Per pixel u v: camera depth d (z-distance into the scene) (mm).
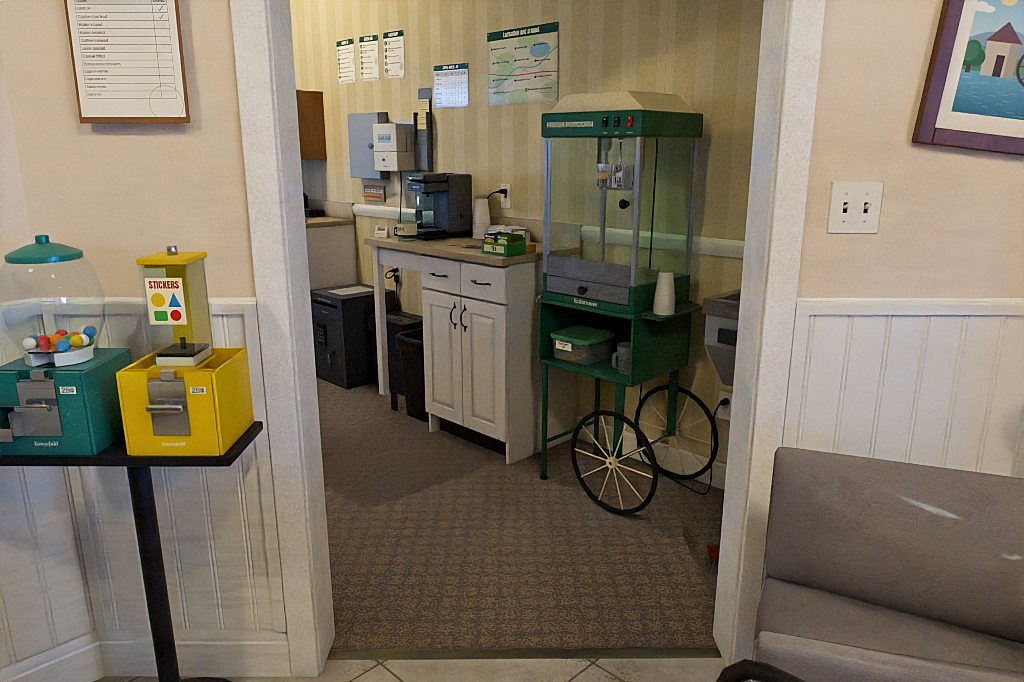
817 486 1470
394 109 3996
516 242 2982
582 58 3061
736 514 1847
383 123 4037
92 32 1481
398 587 2287
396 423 3645
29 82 1531
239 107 1534
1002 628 1315
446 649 2001
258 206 1586
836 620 1350
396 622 2118
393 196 4144
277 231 1600
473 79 3531
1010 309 1662
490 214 3618
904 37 1525
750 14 2531
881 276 1655
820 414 1733
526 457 3250
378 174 4093
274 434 1722
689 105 2757
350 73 4213
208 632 1869
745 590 1841
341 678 1894
